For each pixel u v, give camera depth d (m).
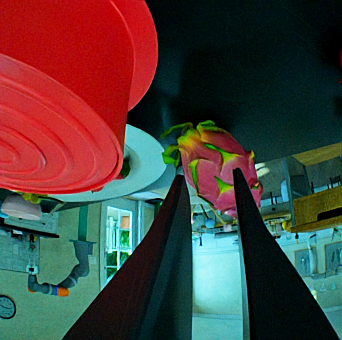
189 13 0.111
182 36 0.128
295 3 0.092
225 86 0.176
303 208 1.060
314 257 1.938
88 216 3.107
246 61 0.148
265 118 0.219
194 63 0.152
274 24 0.112
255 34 0.123
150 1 0.101
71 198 0.415
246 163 0.214
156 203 4.302
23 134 0.060
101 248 3.129
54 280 2.334
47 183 0.106
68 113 0.052
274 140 0.263
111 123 0.060
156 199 4.044
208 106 0.203
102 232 3.229
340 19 0.092
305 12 0.097
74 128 0.058
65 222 2.748
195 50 0.140
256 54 0.140
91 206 3.200
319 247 3.507
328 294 3.052
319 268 3.366
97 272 2.952
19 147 0.068
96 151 0.072
